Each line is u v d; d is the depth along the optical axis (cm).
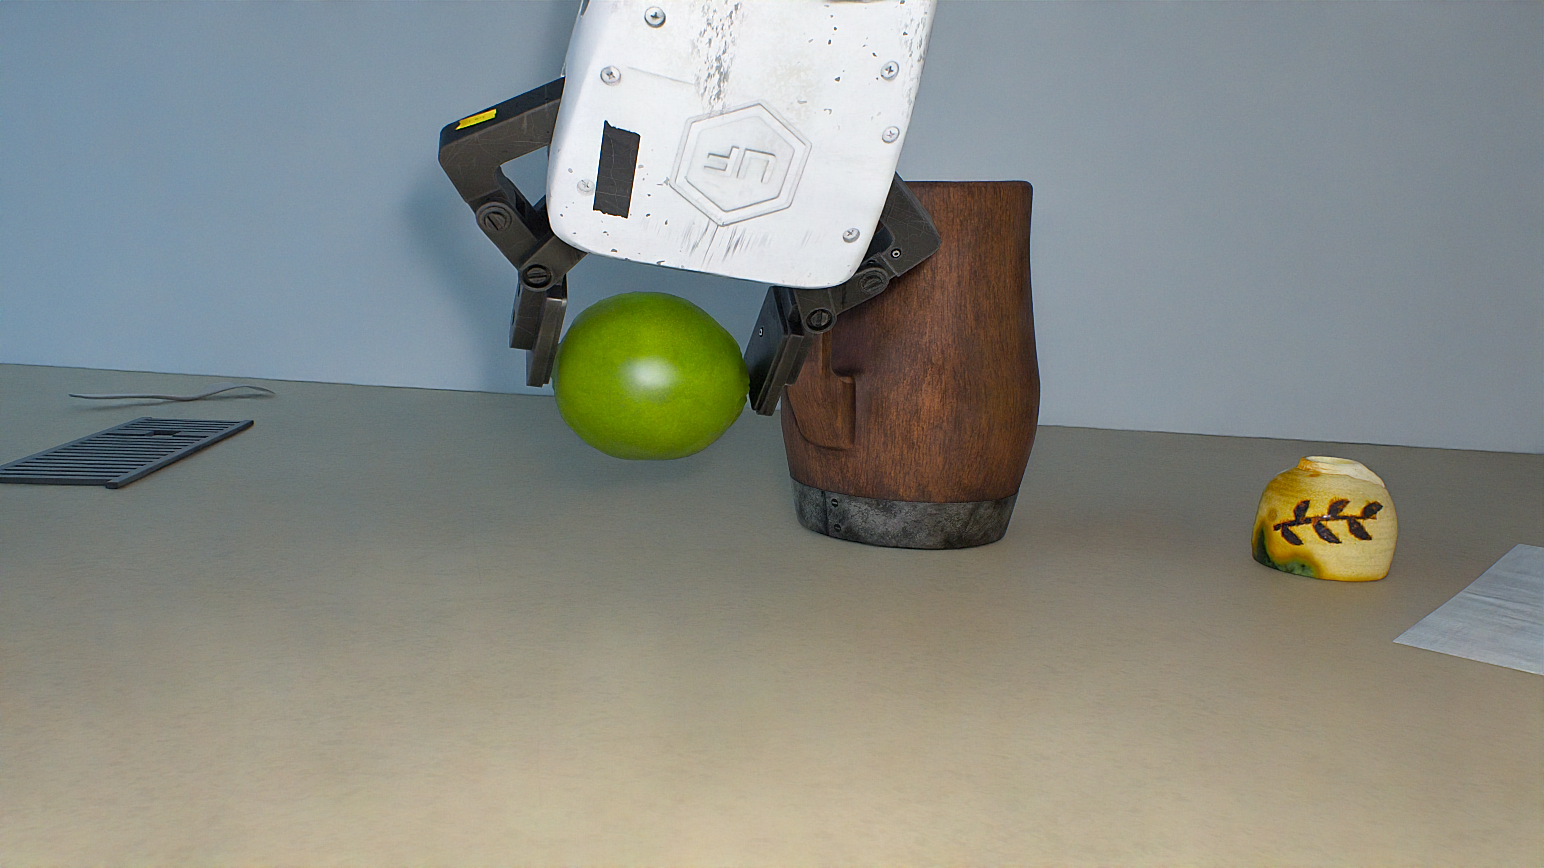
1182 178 103.2
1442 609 51.2
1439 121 101.0
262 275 111.2
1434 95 100.7
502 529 57.5
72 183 111.4
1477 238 102.0
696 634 43.0
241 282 111.5
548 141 35.8
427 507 61.5
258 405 95.2
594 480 71.0
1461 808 31.9
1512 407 103.7
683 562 53.0
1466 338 103.2
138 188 111.0
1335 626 48.2
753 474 75.5
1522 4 99.2
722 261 37.1
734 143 34.4
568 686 37.3
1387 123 101.3
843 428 55.4
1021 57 102.9
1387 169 101.8
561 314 39.2
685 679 38.4
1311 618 49.2
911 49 33.5
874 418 55.8
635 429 40.8
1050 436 100.1
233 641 40.0
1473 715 38.9
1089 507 70.2
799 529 60.6
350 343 111.4
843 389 55.0
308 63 108.1
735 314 108.1
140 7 108.6
